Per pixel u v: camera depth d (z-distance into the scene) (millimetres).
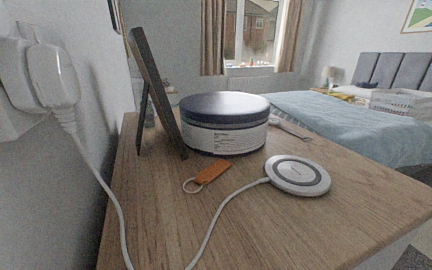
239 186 263
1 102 107
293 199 241
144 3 2460
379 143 1165
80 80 284
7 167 115
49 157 163
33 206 132
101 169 315
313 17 3478
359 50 2853
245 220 211
